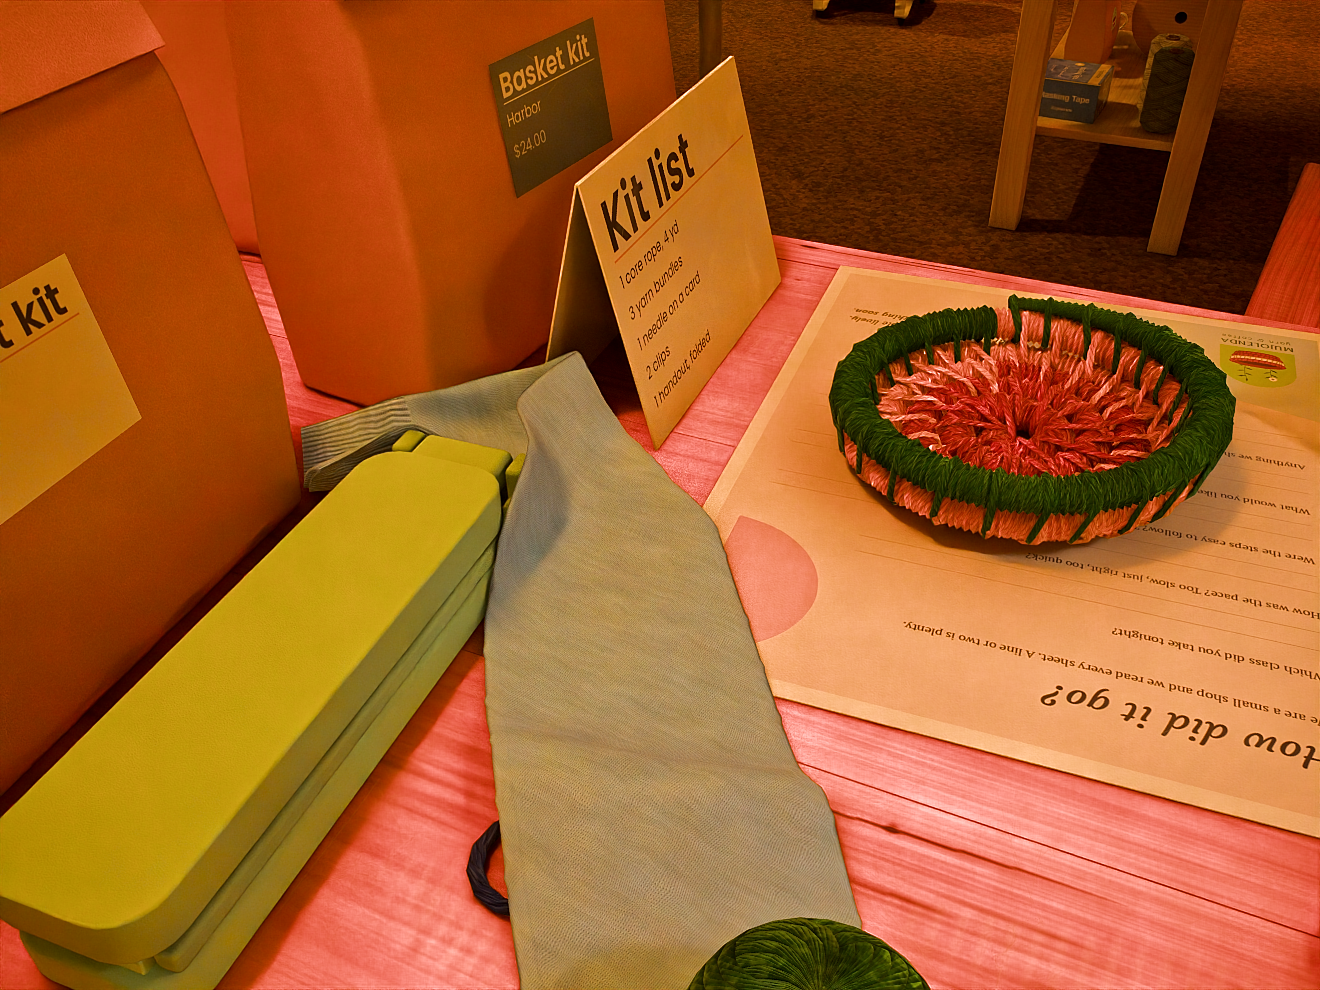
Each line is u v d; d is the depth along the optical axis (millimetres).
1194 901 282
